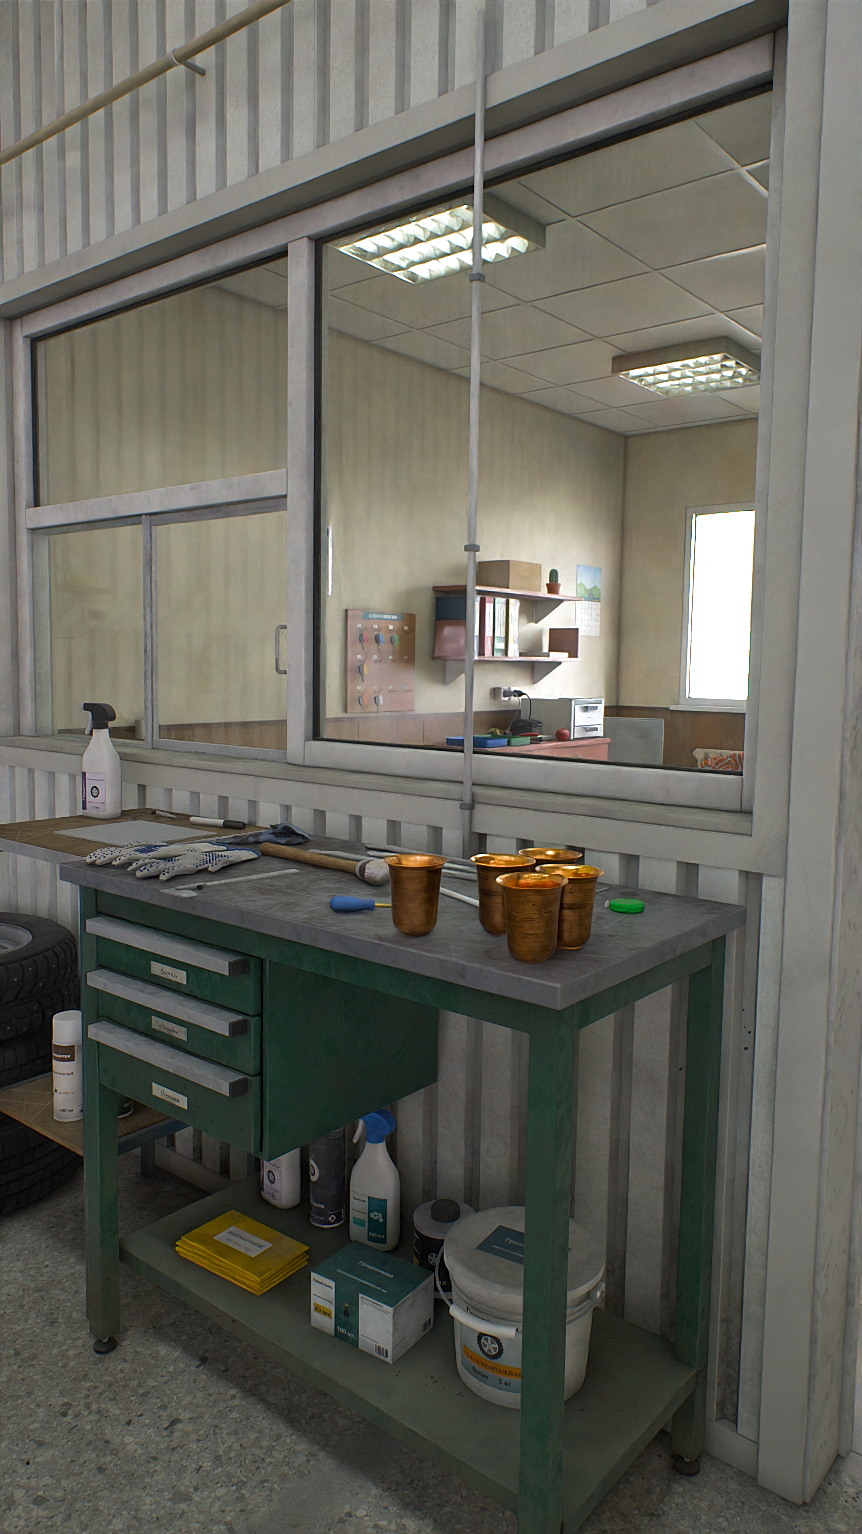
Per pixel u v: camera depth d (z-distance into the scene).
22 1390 1.745
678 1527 1.487
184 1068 1.575
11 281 2.691
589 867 1.307
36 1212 2.305
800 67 1.408
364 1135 2.072
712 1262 1.606
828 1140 1.480
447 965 1.230
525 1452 1.240
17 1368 1.799
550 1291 1.203
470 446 1.779
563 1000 1.138
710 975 1.501
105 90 2.399
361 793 2.014
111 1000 1.742
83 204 2.484
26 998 2.274
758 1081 1.539
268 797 2.186
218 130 2.167
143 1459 1.599
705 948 1.477
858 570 1.405
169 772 2.397
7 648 2.920
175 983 1.625
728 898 1.552
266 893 1.554
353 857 1.810
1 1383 1.761
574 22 1.623
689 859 1.585
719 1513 1.513
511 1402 1.468
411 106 1.835
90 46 2.418
